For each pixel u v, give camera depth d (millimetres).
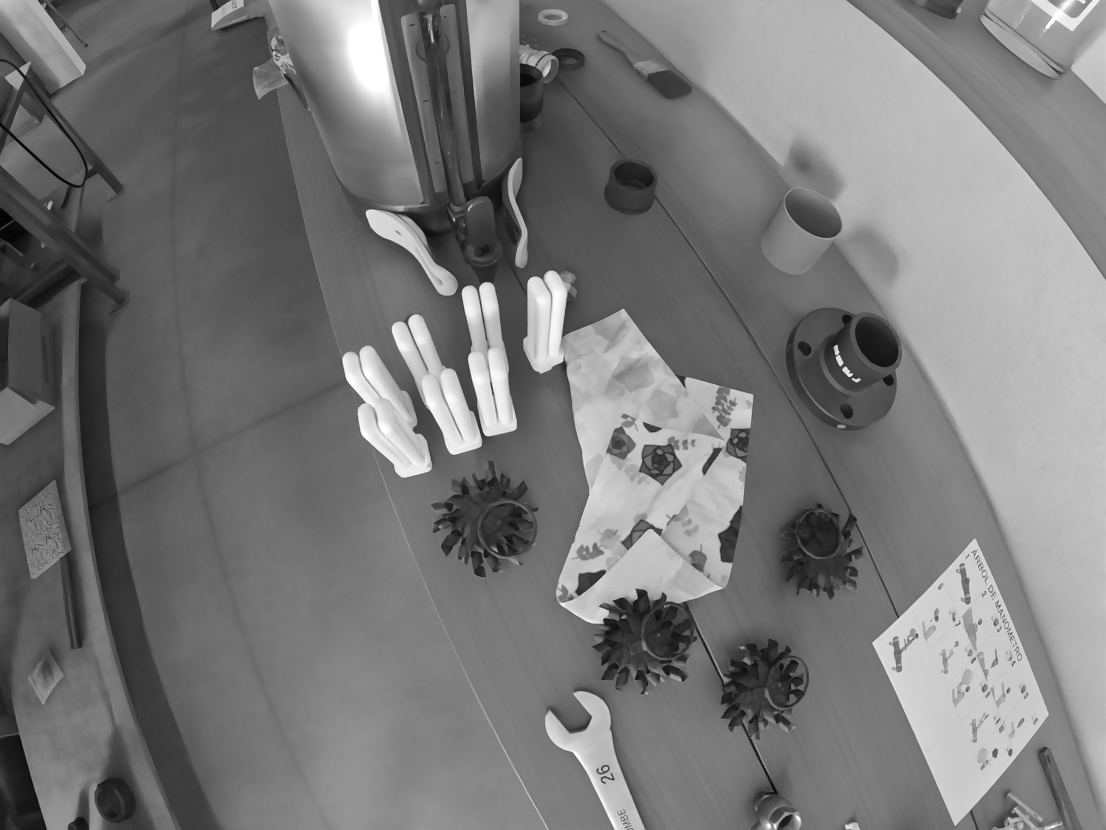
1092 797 351
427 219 511
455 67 342
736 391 517
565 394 509
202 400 1368
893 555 465
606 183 605
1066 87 213
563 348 514
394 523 1285
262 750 1054
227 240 1568
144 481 1273
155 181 1681
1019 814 345
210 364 1408
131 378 1381
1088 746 375
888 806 372
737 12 548
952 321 481
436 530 437
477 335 400
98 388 1363
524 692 416
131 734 850
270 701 1104
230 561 1220
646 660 396
